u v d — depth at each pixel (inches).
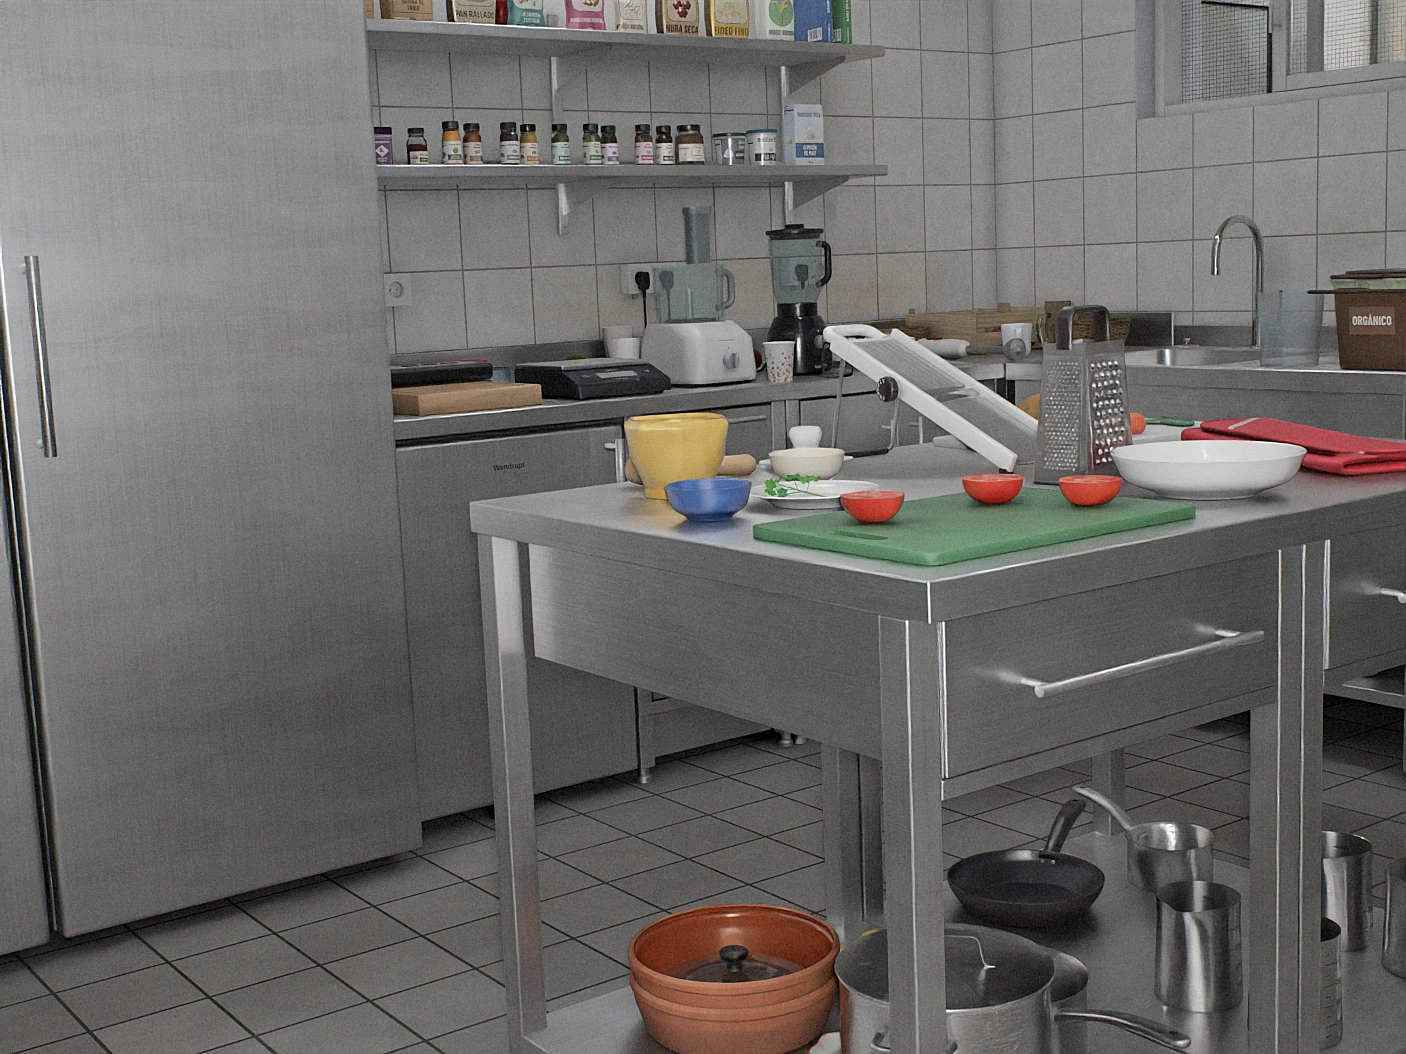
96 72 118.25
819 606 69.15
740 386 161.97
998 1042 71.81
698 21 176.48
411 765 137.66
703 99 188.07
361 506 132.99
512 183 173.51
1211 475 75.77
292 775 131.68
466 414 143.35
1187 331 194.13
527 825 89.54
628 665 81.02
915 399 92.91
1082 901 101.66
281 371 128.14
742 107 191.28
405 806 137.69
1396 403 145.20
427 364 157.49
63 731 121.12
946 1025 71.40
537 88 175.79
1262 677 75.55
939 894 64.96
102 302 119.94
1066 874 108.24
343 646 133.19
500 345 176.01
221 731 128.00
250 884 130.49
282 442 128.70
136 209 120.73
